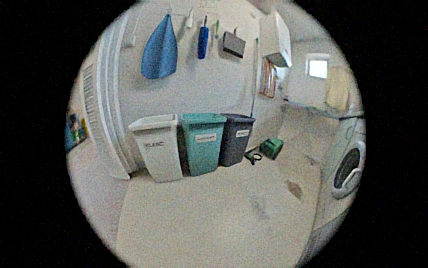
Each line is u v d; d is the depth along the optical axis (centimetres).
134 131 32.4
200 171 67.8
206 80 61.2
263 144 103.6
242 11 30.6
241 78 73.2
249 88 82.6
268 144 97.0
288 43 43.6
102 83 16.8
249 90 83.7
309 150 99.0
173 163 52.7
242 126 66.4
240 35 48.6
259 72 78.6
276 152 88.4
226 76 66.4
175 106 59.6
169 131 42.8
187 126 46.9
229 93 75.3
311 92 79.1
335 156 31.3
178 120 65.3
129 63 26.8
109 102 26.9
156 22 18.7
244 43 49.8
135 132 32.9
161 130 40.3
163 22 20.2
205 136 55.0
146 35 21.9
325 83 47.8
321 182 44.7
